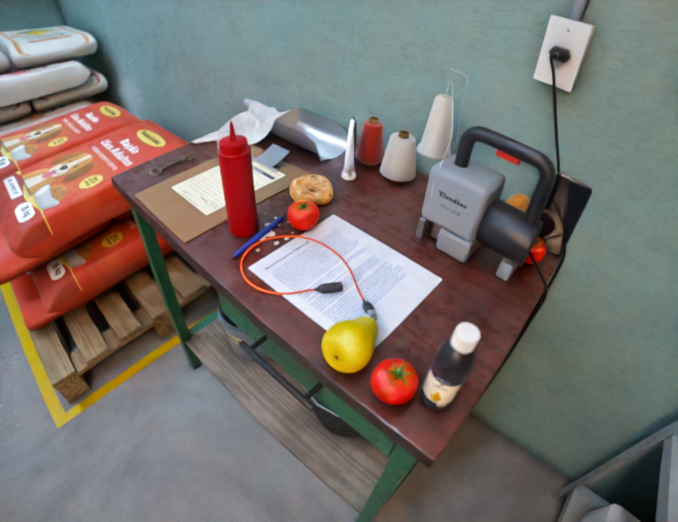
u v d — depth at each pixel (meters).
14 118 1.716
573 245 0.756
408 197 0.805
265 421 1.052
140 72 1.780
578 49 0.534
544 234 0.690
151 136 1.337
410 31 0.765
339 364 0.464
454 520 1.010
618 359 0.786
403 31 0.776
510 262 0.619
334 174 0.855
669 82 0.490
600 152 0.623
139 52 1.684
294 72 1.067
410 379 0.442
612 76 0.543
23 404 1.143
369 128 0.835
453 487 1.090
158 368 1.336
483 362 0.514
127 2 1.530
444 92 0.794
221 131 0.985
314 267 0.632
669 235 0.593
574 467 1.048
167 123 1.827
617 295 0.726
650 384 0.748
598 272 0.738
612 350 0.789
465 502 1.052
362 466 0.973
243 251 0.643
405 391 0.434
